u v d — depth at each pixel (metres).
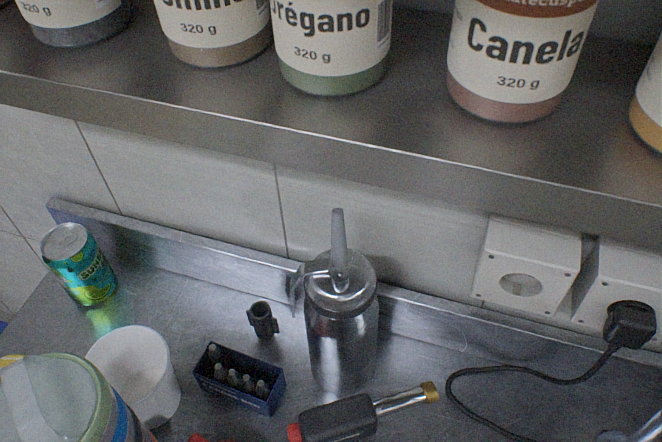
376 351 0.730
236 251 0.730
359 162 0.332
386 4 0.313
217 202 0.688
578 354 0.642
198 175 0.659
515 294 0.549
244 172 0.626
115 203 0.771
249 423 0.676
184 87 0.358
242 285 0.780
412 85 0.352
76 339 0.755
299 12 0.303
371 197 0.588
